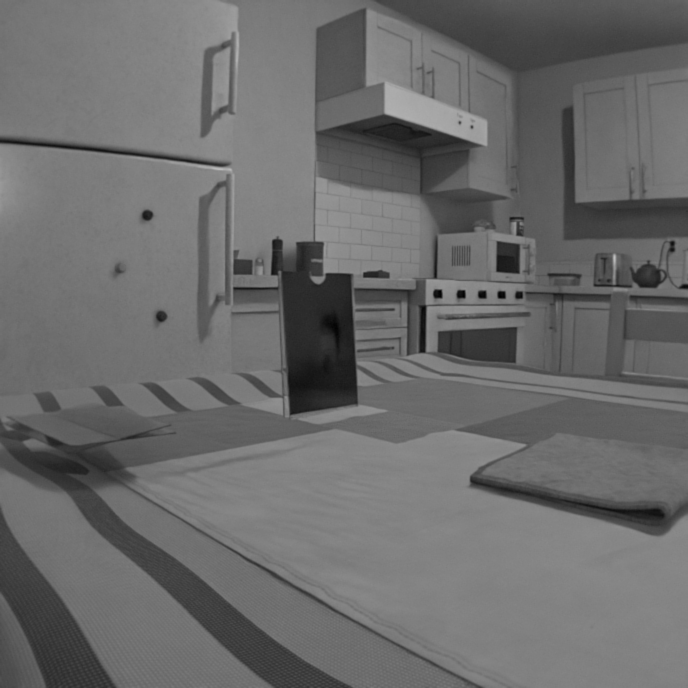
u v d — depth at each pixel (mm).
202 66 1510
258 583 238
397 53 2626
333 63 2630
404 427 518
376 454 436
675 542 265
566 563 252
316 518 310
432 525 301
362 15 2480
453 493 350
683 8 2619
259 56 2502
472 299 2557
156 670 161
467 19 3117
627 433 493
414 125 2749
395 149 3115
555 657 180
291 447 453
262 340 1940
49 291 1298
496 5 2910
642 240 3411
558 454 395
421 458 426
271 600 224
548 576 240
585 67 3558
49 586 196
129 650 168
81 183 1326
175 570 246
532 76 3845
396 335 2365
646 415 565
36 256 1270
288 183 2674
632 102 3057
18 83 1190
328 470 396
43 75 1227
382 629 202
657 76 2929
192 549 269
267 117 2563
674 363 2796
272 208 2626
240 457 423
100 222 1369
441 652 187
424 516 313
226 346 1642
